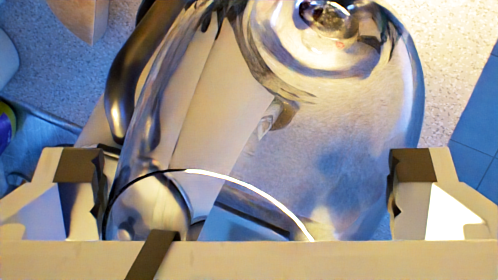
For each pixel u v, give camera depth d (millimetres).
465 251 180
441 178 216
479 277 174
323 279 173
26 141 1167
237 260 177
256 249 181
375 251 180
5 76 1030
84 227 220
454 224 212
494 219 201
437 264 177
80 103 1069
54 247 180
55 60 1029
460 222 209
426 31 804
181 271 174
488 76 2021
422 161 222
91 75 1024
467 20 779
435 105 862
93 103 1059
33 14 987
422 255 179
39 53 1031
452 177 217
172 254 178
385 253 180
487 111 2094
